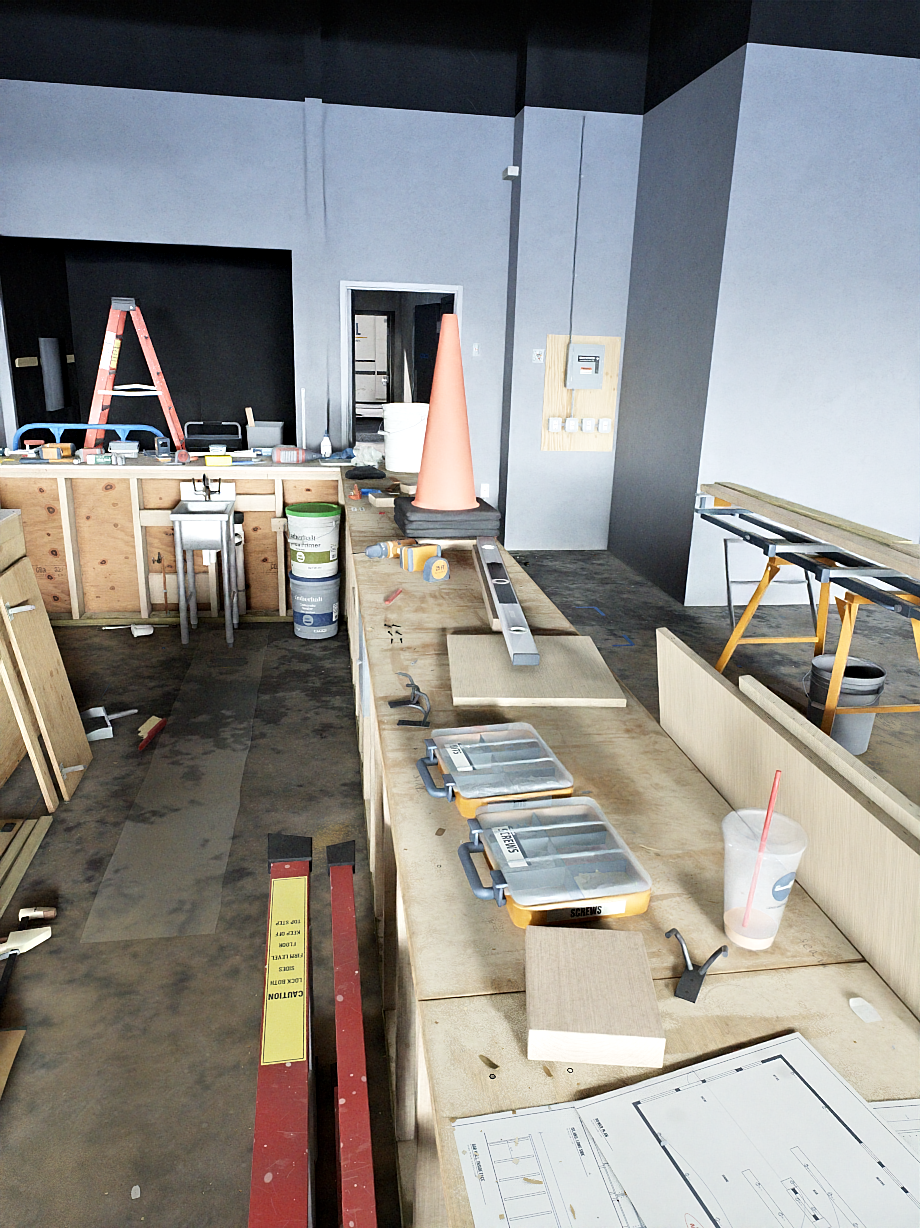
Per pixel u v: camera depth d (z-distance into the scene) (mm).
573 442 7108
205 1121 1906
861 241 5318
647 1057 889
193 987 2297
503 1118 828
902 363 5599
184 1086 1994
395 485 4451
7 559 3155
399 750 1569
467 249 6876
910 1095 869
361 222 6696
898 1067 903
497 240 6891
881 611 5906
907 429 5744
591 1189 761
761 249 5238
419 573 2777
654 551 6388
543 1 6130
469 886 1181
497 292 7011
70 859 2837
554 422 6972
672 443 6023
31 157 6226
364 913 2616
